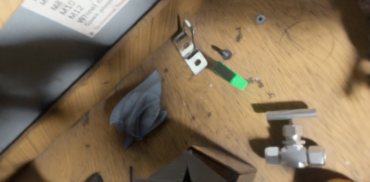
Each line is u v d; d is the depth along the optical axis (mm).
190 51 475
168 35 507
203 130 444
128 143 508
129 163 503
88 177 546
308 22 396
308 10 400
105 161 532
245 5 452
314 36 389
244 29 444
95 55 503
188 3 464
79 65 505
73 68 503
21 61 437
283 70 400
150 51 520
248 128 408
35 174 628
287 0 418
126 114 494
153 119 478
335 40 374
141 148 497
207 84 457
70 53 471
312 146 348
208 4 488
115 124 518
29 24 392
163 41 514
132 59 514
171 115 479
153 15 452
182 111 470
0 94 471
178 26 500
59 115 547
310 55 386
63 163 589
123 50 482
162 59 514
